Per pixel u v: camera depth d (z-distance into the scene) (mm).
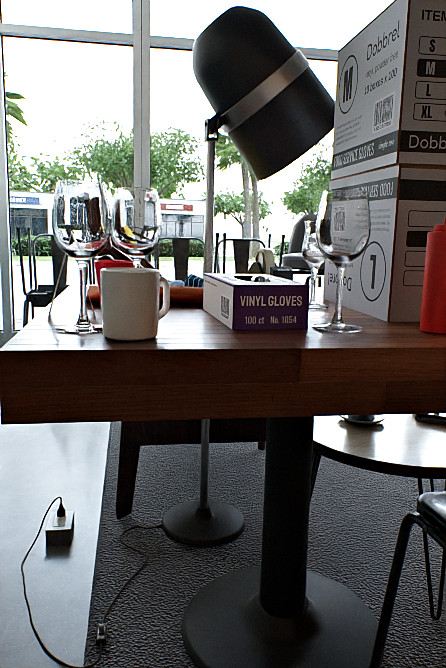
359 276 1152
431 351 803
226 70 1491
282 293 912
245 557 1630
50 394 732
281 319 919
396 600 1458
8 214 4141
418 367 804
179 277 4278
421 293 1031
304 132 1526
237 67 1481
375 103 1072
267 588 1288
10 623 1358
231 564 1594
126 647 1271
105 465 2265
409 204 999
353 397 797
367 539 1743
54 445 2460
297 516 1244
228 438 1828
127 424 1768
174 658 1242
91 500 1973
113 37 4006
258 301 906
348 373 790
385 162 1029
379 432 1505
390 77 1009
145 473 2171
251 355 764
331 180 1307
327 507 1938
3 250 4133
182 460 2301
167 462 2278
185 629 1302
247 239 4367
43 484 2086
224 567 1579
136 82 4076
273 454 1233
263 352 766
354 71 1177
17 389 724
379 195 1060
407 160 988
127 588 1477
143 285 779
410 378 805
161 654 1253
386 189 1032
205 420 1732
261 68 1479
